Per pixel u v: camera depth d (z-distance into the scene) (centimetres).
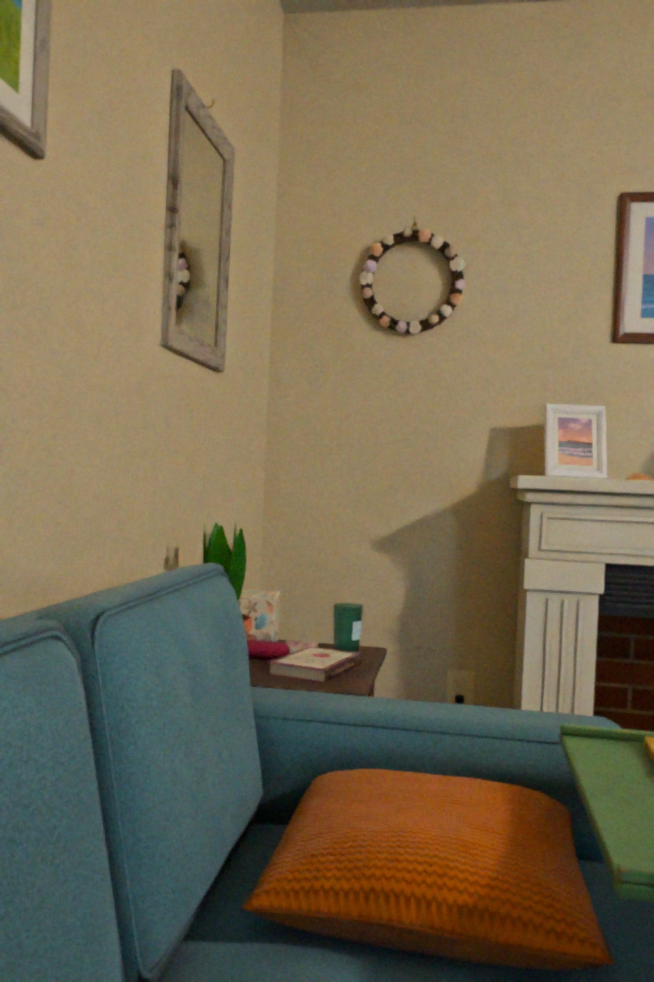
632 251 242.7
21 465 117.8
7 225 111.5
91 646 85.1
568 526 217.8
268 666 178.2
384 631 256.1
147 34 155.1
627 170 243.4
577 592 217.6
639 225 242.3
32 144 113.8
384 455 255.7
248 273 232.4
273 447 261.3
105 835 84.1
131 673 88.8
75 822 72.4
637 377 243.5
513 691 250.0
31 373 119.4
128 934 84.2
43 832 66.8
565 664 218.2
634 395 243.7
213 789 105.9
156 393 167.7
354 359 256.9
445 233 252.1
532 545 219.3
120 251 147.5
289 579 260.8
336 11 256.9
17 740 64.0
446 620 253.1
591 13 244.7
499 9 248.9
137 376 157.7
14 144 112.3
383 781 120.9
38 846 65.9
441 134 252.0
